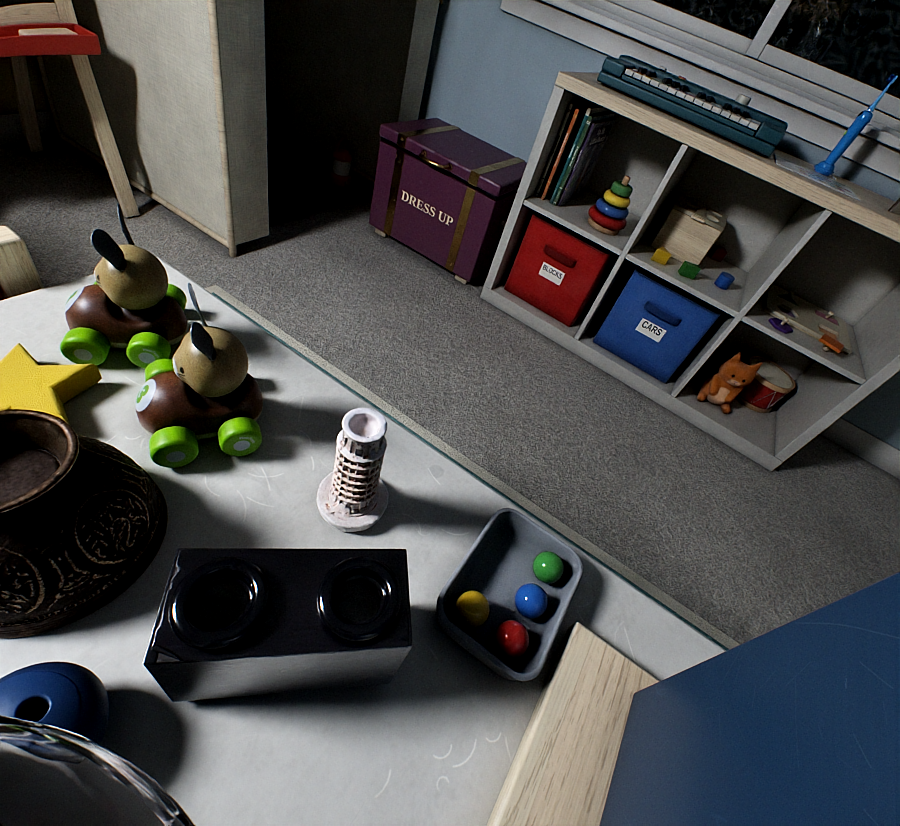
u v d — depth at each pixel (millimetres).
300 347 1178
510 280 1551
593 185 1558
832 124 1197
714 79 1272
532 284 1517
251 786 230
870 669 156
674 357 1392
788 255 1083
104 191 1421
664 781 218
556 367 1437
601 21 1313
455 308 1509
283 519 331
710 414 1406
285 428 386
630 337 1430
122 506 263
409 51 1499
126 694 241
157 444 313
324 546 326
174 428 322
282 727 250
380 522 351
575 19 1363
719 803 180
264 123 1206
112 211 1362
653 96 1122
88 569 247
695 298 1506
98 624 258
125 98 1259
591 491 1120
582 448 1216
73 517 241
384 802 240
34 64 1411
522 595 317
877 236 1252
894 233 965
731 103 1141
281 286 1337
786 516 1255
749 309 1184
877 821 123
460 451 1092
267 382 415
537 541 364
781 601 1047
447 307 1500
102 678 243
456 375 1278
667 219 1304
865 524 1327
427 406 1165
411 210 1561
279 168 1820
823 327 1276
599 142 1360
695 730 220
